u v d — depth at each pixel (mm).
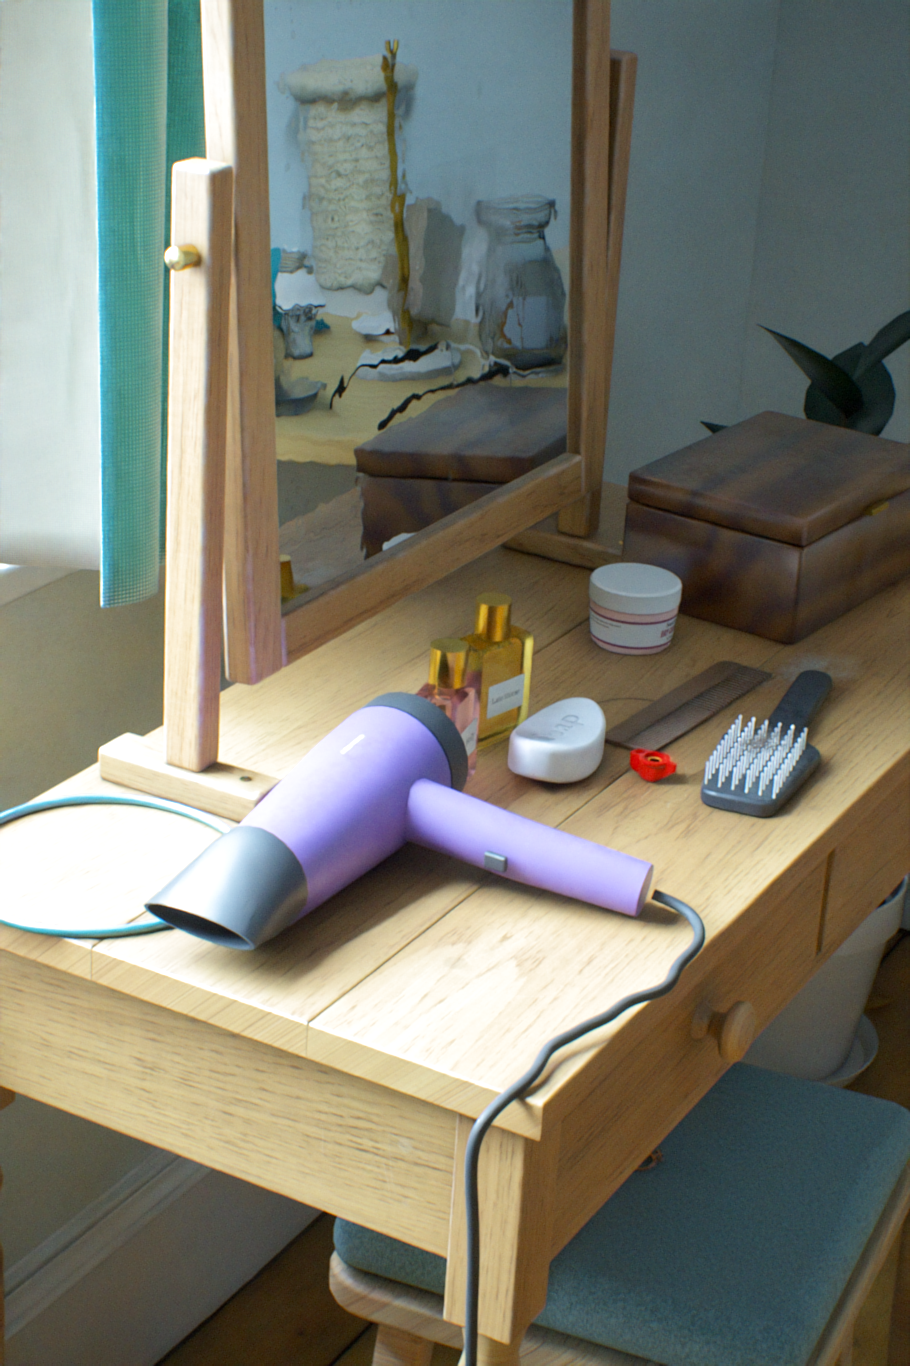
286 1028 1373
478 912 1489
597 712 1688
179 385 1496
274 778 1584
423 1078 1338
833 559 1914
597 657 1852
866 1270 1790
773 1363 1633
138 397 1634
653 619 1846
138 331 1620
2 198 1639
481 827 1495
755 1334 1639
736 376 2981
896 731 1764
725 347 2931
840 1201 1775
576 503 2004
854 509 1922
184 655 1557
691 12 2635
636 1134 1497
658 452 2832
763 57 2828
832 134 2849
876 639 1917
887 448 2022
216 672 1571
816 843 1605
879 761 1716
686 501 1908
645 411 2774
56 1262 2092
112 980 1424
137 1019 1461
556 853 1486
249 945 1388
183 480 1516
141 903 1474
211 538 1530
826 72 2831
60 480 1712
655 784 1662
